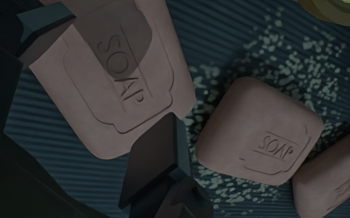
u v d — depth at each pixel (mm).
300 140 222
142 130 159
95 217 51
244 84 189
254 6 188
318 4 126
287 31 209
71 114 142
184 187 80
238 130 189
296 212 325
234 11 184
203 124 213
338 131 291
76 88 134
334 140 295
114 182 201
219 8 178
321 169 269
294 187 279
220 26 184
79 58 128
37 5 97
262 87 189
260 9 191
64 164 179
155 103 155
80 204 50
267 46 207
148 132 123
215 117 196
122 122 152
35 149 168
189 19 173
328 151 280
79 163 184
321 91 253
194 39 180
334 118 278
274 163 220
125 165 199
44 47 101
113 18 126
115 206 211
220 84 204
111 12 125
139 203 89
